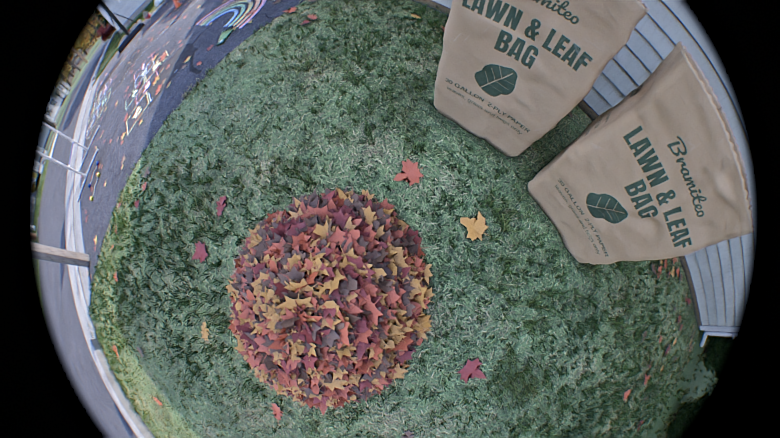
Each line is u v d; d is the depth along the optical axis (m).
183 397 0.674
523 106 0.604
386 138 0.919
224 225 0.857
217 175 0.902
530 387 0.703
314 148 0.915
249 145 0.926
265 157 0.861
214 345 0.755
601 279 0.758
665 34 0.241
